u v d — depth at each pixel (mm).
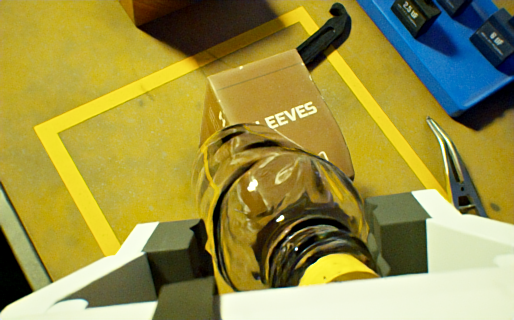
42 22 365
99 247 312
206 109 284
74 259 307
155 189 332
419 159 377
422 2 394
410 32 416
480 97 388
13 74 346
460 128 394
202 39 384
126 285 82
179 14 389
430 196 90
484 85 411
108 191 326
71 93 348
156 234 93
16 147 327
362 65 401
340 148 256
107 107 348
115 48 368
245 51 387
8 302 1054
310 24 407
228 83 258
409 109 393
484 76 415
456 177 376
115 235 316
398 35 400
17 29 360
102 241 313
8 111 335
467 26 433
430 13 391
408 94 398
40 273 300
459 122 396
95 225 316
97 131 341
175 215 328
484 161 386
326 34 402
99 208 321
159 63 369
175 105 359
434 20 401
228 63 380
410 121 389
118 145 340
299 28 404
